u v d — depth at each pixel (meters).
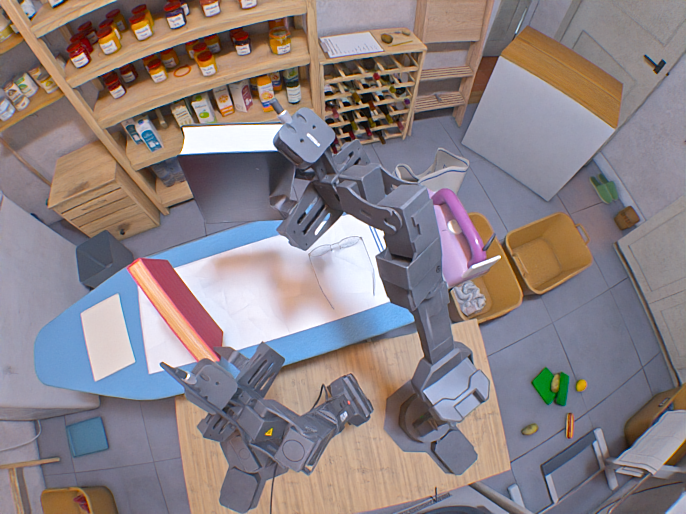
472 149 2.122
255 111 1.565
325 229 0.384
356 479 0.736
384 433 0.786
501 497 0.965
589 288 1.732
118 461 1.312
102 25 0.876
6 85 0.891
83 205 1.425
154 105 1.198
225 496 0.663
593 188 2.050
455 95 2.024
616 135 1.876
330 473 0.742
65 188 1.343
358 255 0.789
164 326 0.710
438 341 0.402
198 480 0.718
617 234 1.895
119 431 1.379
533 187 1.983
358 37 1.472
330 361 0.862
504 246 1.624
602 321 1.645
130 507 1.215
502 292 1.596
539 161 1.794
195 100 1.336
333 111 1.695
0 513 0.813
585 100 1.321
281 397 0.821
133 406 1.441
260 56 1.265
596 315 1.661
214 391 0.303
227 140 0.335
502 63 1.470
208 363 0.306
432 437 0.709
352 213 0.328
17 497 0.901
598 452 1.283
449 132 2.193
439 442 0.704
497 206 1.950
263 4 1.023
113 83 1.106
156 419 1.424
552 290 1.728
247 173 0.377
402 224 0.293
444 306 0.379
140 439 1.374
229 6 1.029
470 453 0.713
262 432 0.324
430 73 1.773
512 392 1.503
